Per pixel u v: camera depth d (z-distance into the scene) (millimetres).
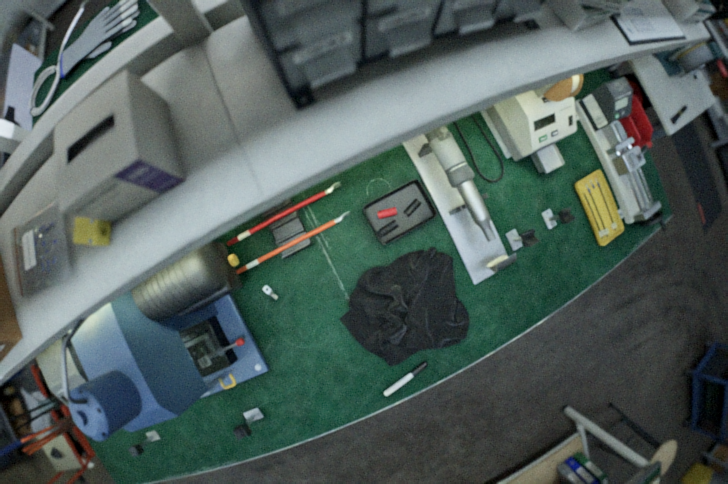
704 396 1341
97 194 227
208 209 300
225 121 301
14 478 1538
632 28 303
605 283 1596
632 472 1563
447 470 1573
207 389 516
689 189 1612
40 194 300
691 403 1573
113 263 298
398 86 302
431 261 724
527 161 744
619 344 1588
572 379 1584
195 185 300
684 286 1596
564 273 738
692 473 1468
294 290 737
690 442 1563
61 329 293
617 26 304
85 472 1559
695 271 1598
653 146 1617
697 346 1585
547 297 737
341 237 740
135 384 374
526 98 596
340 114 302
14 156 302
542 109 596
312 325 735
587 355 1587
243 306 736
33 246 268
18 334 288
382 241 734
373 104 302
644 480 720
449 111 294
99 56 386
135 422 386
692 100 683
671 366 1583
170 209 300
